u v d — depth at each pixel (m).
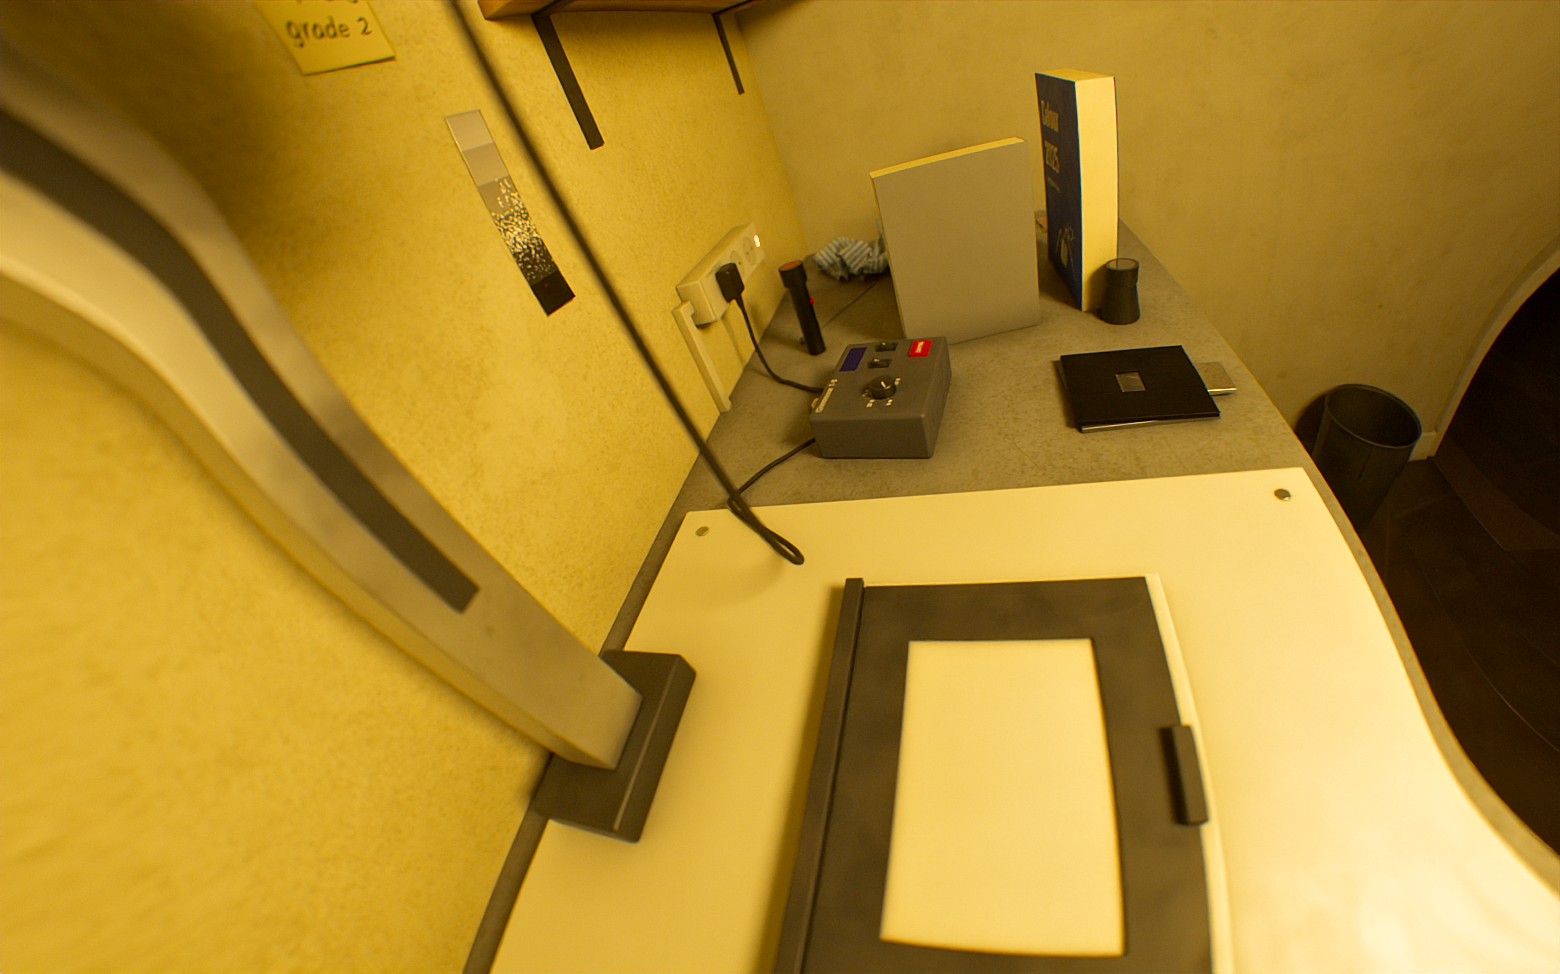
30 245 0.088
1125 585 0.308
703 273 0.604
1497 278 0.755
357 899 0.212
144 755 0.144
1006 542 0.377
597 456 0.461
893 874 0.233
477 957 0.263
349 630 0.247
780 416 0.634
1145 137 0.830
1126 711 0.254
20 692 0.126
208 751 0.163
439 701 0.295
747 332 0.787
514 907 0.269
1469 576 0.841
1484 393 1.151
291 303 0.221
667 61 0.597
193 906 0.150
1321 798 0.197
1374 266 0.840
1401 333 0.911
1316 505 0.314
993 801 0.246
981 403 0.543
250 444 0.135
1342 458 0.951
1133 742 0.242
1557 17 0.550
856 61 0.845
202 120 0.165
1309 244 0.866
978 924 0.207
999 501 0.408
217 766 0.165
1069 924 0.195
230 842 0.163
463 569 0.217
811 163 0.992
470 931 0.274
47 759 0.129
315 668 0.225
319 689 0.225
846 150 0.963
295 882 0.184
